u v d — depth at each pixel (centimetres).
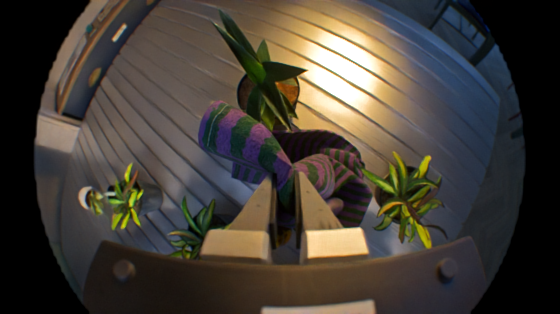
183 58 53.2
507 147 85.5
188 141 48.9
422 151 38.4
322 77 44.5
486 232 84.3
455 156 36.4
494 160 89.0
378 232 38.3
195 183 47.1
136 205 41.5
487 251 80.8
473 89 36.4
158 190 47.3
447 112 37.9
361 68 44.2
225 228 34.5
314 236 5.9
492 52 91.4
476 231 87.2
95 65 60.6
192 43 53.3
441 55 39.2
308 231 6.2
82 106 65.2
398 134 39.9
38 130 36.4
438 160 37.3
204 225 34.5
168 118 52.6
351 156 38.1
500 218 81.2
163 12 59.8
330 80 44.0
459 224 34.3
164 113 53.1
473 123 35.9
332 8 46.3
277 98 28.4
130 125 55.8
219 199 45.5
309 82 45.4
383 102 41.4
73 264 58.8
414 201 28.3
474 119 35.9
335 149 39.6
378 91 41.7
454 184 35.9
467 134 36.1
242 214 7.4
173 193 48.1
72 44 56.0
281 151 10.0
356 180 35.8
